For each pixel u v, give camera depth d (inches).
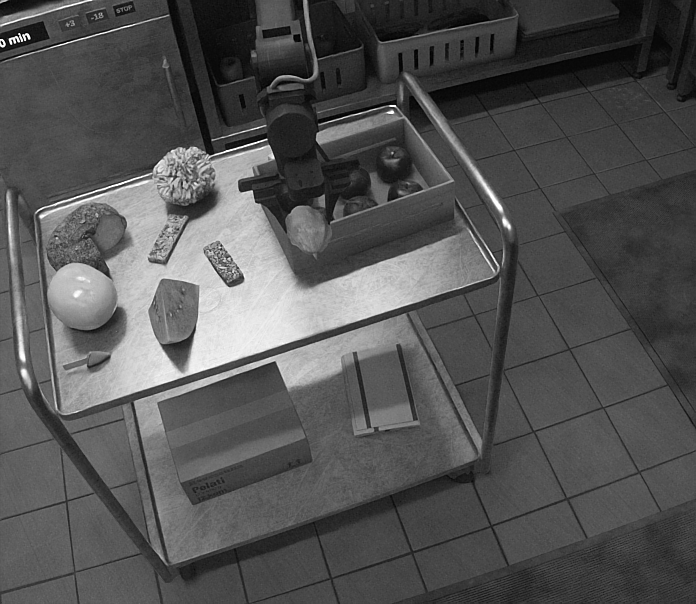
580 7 112.96
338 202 57.00
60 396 48.81
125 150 94.15
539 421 82.45
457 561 73.81
